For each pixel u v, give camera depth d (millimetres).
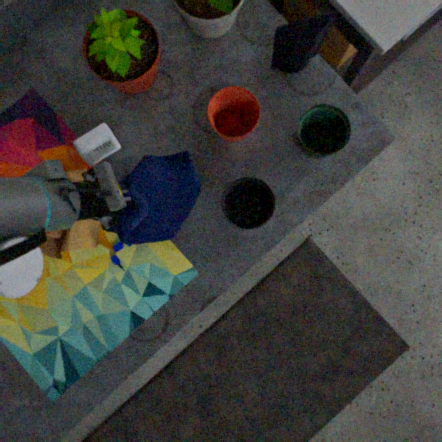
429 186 2074
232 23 1176
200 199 1161
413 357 2010
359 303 2020
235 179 1165
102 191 889
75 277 1143
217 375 1994
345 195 2071
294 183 1164
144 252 1149
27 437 1112
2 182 773
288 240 2054
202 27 1119
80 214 917
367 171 2080
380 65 1895
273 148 1172
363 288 2035
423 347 2013
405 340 2016
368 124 1177
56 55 1194
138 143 1174
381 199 2069
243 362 1999
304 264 2034
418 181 2076
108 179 923
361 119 1178
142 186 1123
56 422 1115
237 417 1979
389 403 1993
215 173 1167
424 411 1990
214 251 1150
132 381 2002
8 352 1130
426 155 2086
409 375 2003
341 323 2012
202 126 1177
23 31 1186
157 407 1983
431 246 2051
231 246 1151
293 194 1162
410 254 2048
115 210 941
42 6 1164
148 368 2007
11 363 1127
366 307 2018
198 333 2020
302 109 1181
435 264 2044
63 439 1982
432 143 2090
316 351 2002
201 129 1177
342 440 1980
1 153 1171
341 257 2047
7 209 756
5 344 1130
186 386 1990
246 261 1148
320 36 1077
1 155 1171
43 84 1187
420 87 2113
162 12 1203
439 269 2042
